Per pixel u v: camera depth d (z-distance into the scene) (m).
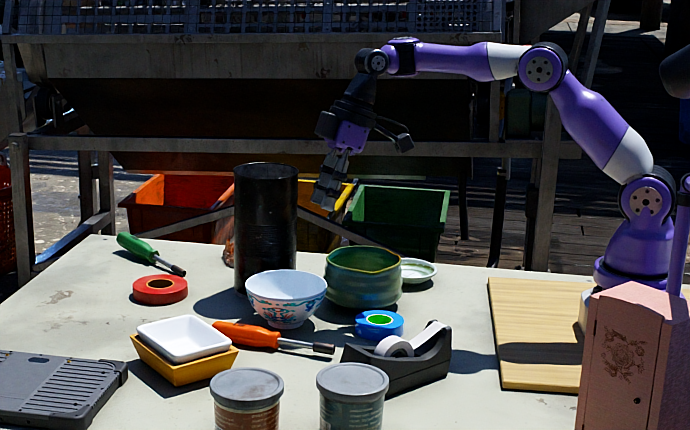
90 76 3.454
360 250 1.609
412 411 1.249
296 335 1.458
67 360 1.317
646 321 1.027
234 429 1.124
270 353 1.398
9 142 3.475
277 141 3.368
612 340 1.065
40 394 1.223
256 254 1.555
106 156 4.265
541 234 3.241
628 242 1.393
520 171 5.832
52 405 1.198
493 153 3.251
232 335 1.414
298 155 3.911
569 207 5.157
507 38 3.281
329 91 3.391
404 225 3.908
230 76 3.366
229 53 3.343
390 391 1.281
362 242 3.368
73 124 3.823
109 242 1.827
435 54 1.437
